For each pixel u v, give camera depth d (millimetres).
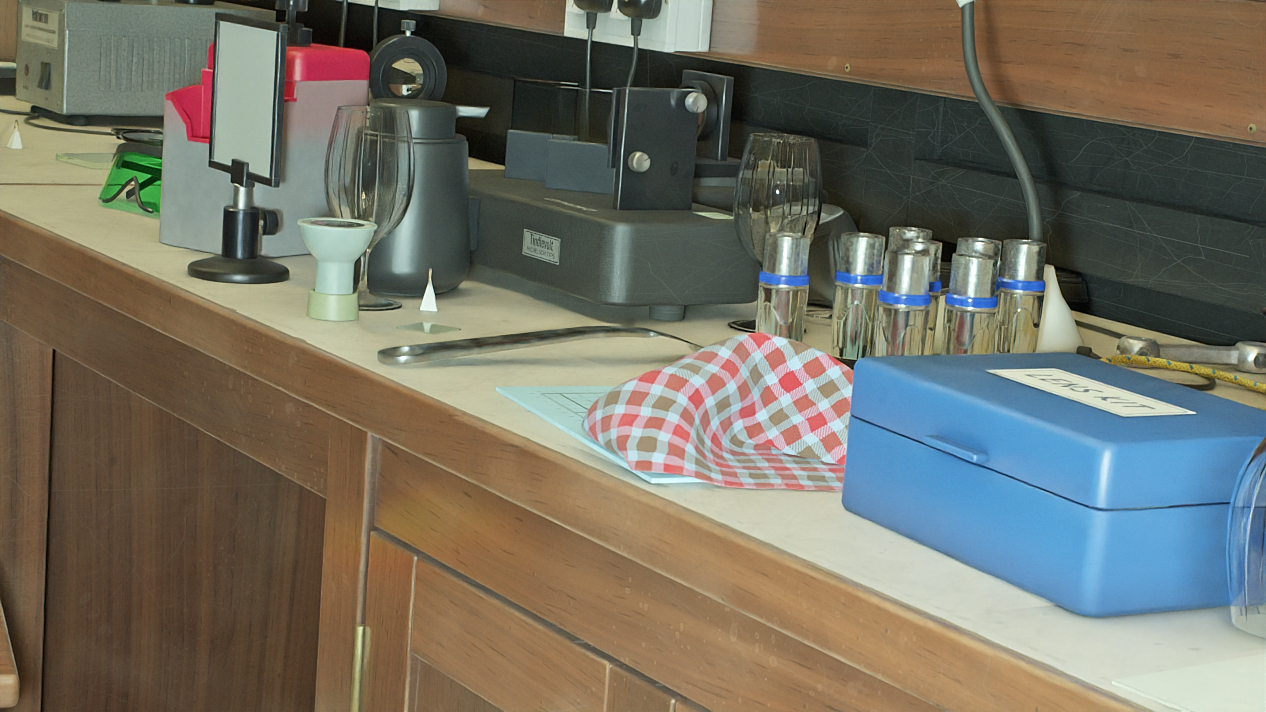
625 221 1632
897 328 1390
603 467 1216
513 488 1272
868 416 1139
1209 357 1636
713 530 1118
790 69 2078
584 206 1698
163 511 2345
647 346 1567
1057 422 1028
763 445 1264
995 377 1123
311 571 2441
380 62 1998
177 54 2712
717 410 1243
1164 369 1625
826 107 2167
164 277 1698
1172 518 1013
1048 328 1565
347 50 1860
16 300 2028
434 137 1681
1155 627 1002
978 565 1067
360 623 1492
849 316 1481
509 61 2640
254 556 2405
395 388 1383
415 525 1435
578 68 2520
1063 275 1871
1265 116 1620
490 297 1716
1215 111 1658
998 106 1974
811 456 1245
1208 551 1026
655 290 1649
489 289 1751
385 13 2826
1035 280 1504
